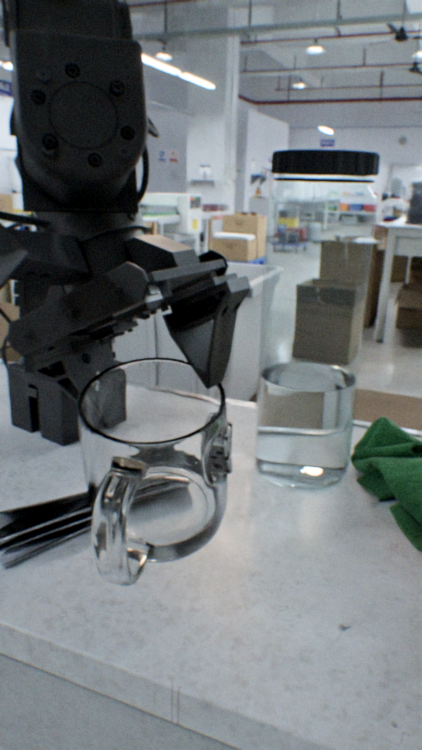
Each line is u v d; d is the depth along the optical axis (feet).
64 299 1.050
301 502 1.560
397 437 1.802
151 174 44.396
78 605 1.158
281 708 0.942
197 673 1.005
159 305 1.006
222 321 1.046
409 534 1.414
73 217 1.059
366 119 61.109
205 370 1.092
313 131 63.472
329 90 59.932
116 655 1.038
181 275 1.034
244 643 1.074
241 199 42.199
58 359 1.243
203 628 1.107
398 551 1.360
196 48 33.947
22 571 1.254
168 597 1.187
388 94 57.935
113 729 1.086
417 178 60.744
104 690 1.046
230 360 3.054
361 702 0.957
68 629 1.095
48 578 1.234
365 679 1.002
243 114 40.510
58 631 1.090
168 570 1.270
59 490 1.586
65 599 1.174
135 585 1.220
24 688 1.159
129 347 3.192
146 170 1.171
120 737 1.085
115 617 1.129
